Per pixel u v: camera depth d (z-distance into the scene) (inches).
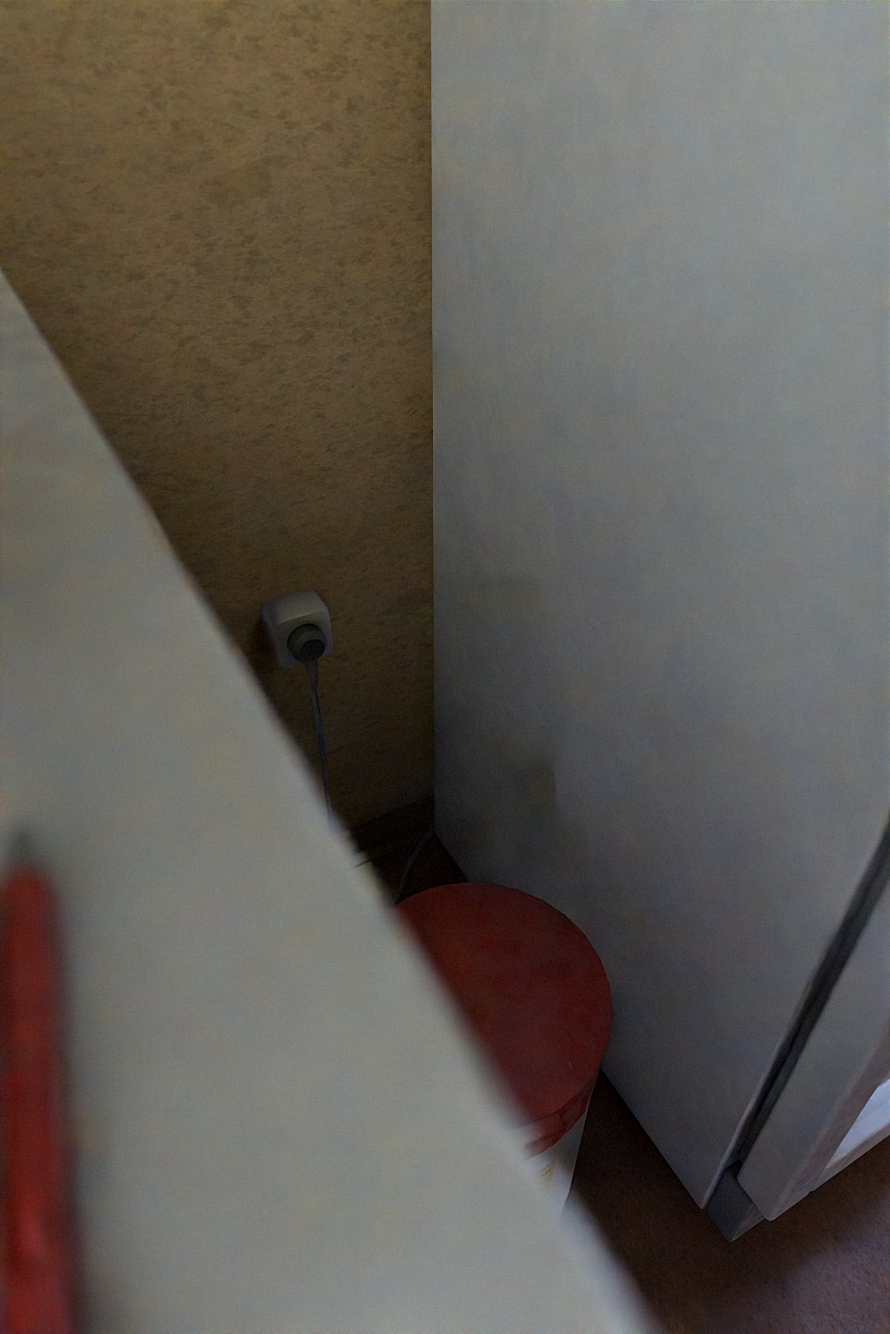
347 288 31.54
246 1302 4.50
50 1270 4.33
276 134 27.68
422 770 48.74
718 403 20.79
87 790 7.19
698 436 21.70
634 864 30.81
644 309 21.99
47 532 10.31
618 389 23.79
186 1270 4.60
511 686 34.98
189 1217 4.79
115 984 5.86
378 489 36.97
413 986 5.86
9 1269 4.30
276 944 6.10
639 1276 33.91
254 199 28.41
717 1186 33.18
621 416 24.03
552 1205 4.86
